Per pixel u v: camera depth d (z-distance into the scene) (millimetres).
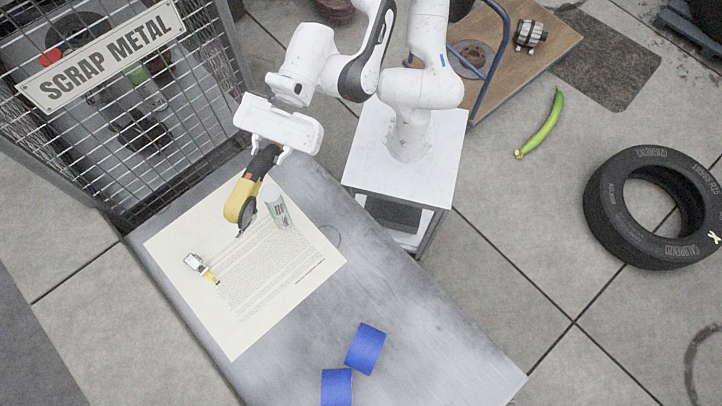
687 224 2204
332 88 986
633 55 2644
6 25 1924
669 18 2662
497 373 1152
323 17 2710
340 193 1343
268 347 1170
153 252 1265
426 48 1191
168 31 1021
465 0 2533
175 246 1273
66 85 940
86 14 1677
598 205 2099
